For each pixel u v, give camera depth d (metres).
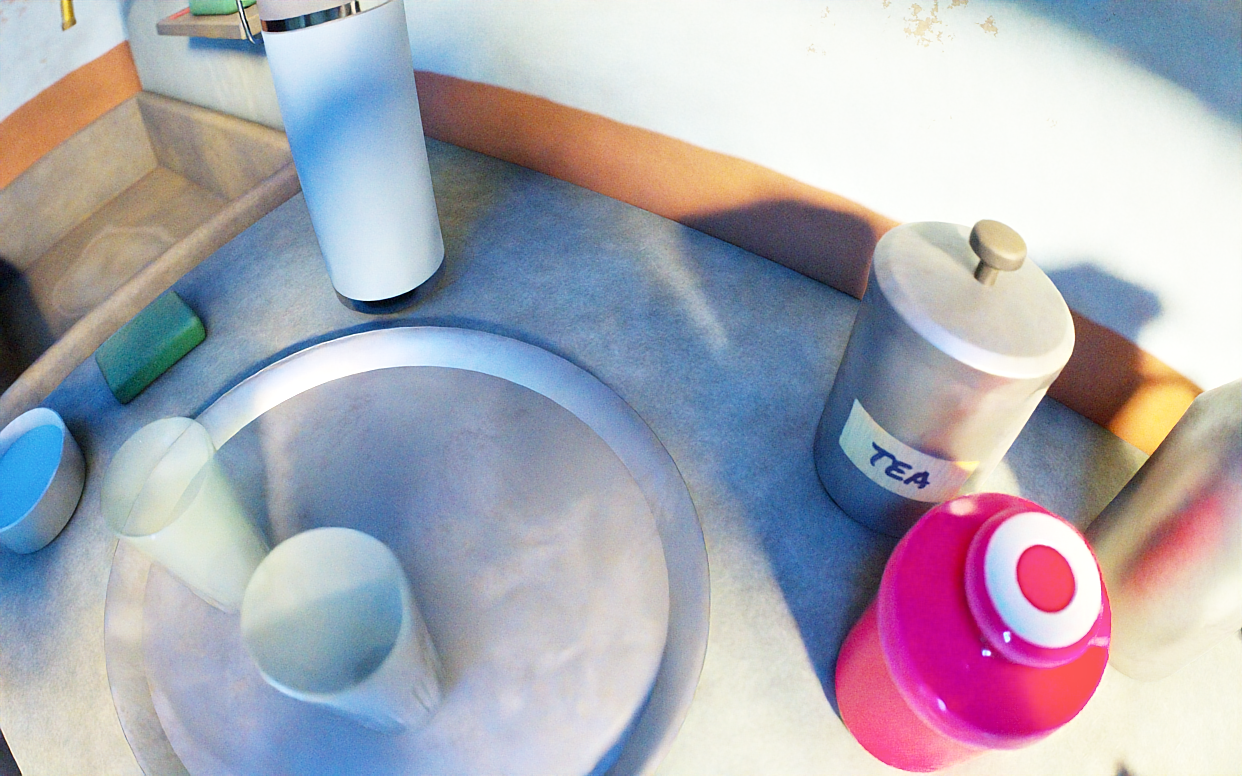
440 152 0.559
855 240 0.403
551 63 0.449
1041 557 0.180
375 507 0.320
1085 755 0.222
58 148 0.770
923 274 0.243
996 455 0.260
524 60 0.460
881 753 0.224
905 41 0.295
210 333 0.411
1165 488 0.215
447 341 0.380
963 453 0.253
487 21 0.451
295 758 0.233
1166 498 0.213
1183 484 0.201
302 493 0.324
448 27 0.476
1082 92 0.247
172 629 0.266
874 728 0.219
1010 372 0.215
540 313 0.417
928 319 0.228
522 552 0.306
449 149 0.562
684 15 0.364
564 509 0.321
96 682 0.243
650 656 0.272
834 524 0.318
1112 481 0.327
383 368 0.382
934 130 0.321
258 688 0.253
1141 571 0.224
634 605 0.288
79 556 0.291
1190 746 0.208
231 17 0.433
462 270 0.446
